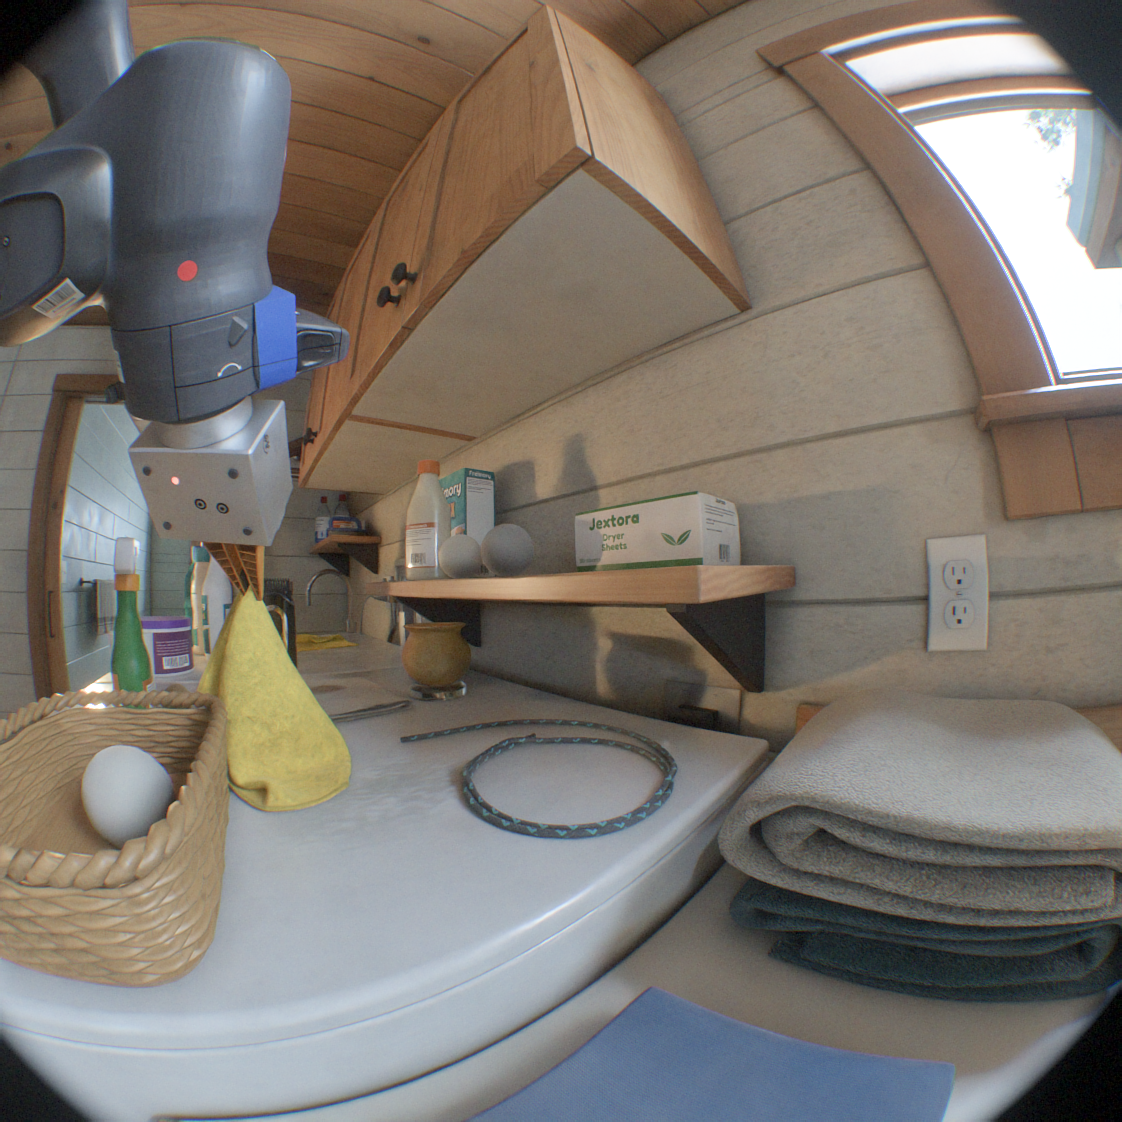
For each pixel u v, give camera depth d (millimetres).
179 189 66
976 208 161
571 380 673
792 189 349
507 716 489
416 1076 86
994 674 223
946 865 96
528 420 799
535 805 270
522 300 447
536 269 389
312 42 321
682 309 455
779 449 426
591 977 168
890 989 80
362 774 308
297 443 1333
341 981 94
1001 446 210
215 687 272
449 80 556
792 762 213
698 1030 94
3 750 76
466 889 172
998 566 229
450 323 487
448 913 151
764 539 443
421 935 133
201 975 67
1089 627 135
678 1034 94
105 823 100
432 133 556
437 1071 89
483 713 501
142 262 79
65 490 996
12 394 685
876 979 92
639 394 588
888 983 84
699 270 375
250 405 182
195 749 239
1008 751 125
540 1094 67
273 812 221
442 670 551
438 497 676
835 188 301
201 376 128
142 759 141
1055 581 173
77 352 936
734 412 469
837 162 284
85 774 108
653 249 349
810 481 397
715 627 345
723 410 482
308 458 1103
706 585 256
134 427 2087
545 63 257
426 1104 65
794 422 408
